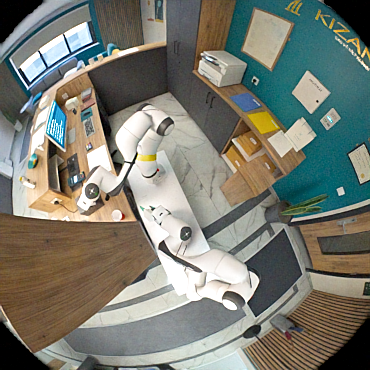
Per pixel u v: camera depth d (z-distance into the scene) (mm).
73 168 1053
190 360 956
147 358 930
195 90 1628
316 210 1027
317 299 994
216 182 1914
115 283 386
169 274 984
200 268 502
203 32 905
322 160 917
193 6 603
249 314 1309
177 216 1137
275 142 1107
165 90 2377
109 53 2100
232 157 1831
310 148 1009
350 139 532
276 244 1661
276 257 1598
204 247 1067
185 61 1398
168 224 621
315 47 357
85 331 988
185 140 2098
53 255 224
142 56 1498
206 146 2084
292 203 1545
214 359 954
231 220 1762
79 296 216
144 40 2761
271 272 1527
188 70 1476
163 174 1222
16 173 1759
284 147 1100
